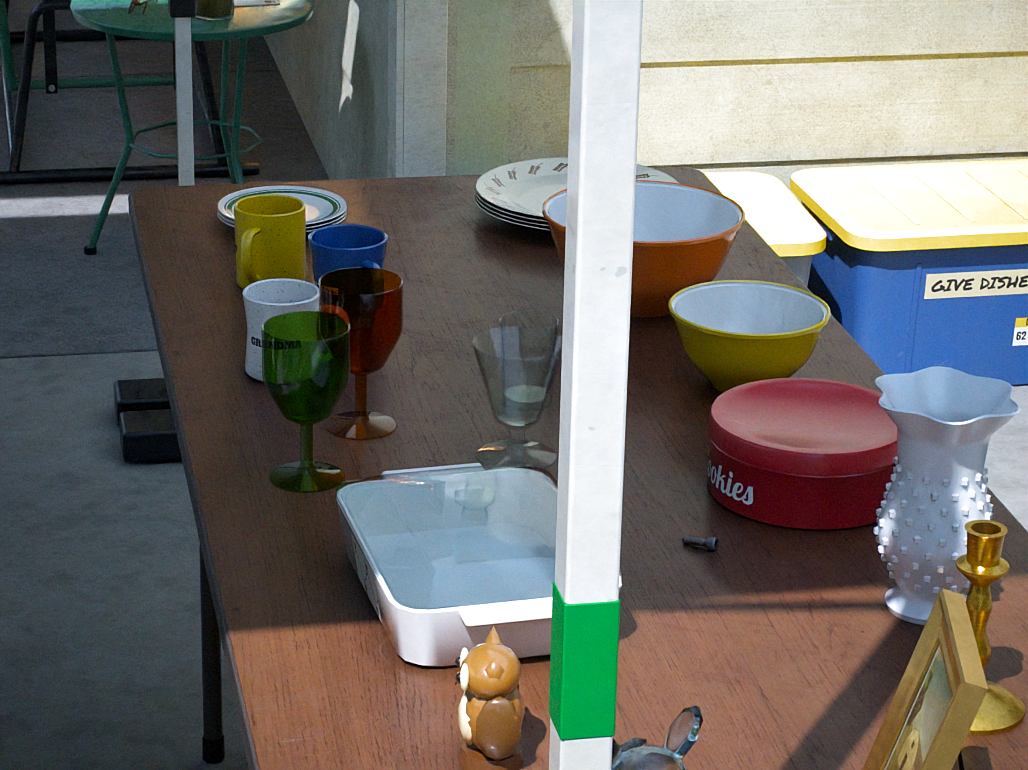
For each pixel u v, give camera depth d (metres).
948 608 1.881
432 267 3.125
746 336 2.692
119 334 4.982
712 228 3.048
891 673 2.195
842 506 2.448
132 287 5.228
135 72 6.739
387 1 4.960
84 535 4.150
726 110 4.970
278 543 2.404
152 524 4.194
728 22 4.906
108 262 5.365
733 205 3.022
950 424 2.178
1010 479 4.437
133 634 3.839
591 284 1.448
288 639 2.228
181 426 2.658
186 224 3.255
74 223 5.593
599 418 1.479
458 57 4.824
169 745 3.541
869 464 2.440
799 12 4.927
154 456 4.404
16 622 3.867
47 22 5.749
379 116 5.124
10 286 5.218
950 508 2.233
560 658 1.536
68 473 4.373
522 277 3.099
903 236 4.630
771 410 2.524
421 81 4.812
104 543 4.125
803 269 4.636
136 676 3.720
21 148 5.812
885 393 2.238
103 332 4.990
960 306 4.734
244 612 2.273
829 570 2.377
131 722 3.597
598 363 1.466
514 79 4.867
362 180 3.440
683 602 2.310
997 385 2.270
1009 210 4.787
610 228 1.438
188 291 3.028
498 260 3.154
